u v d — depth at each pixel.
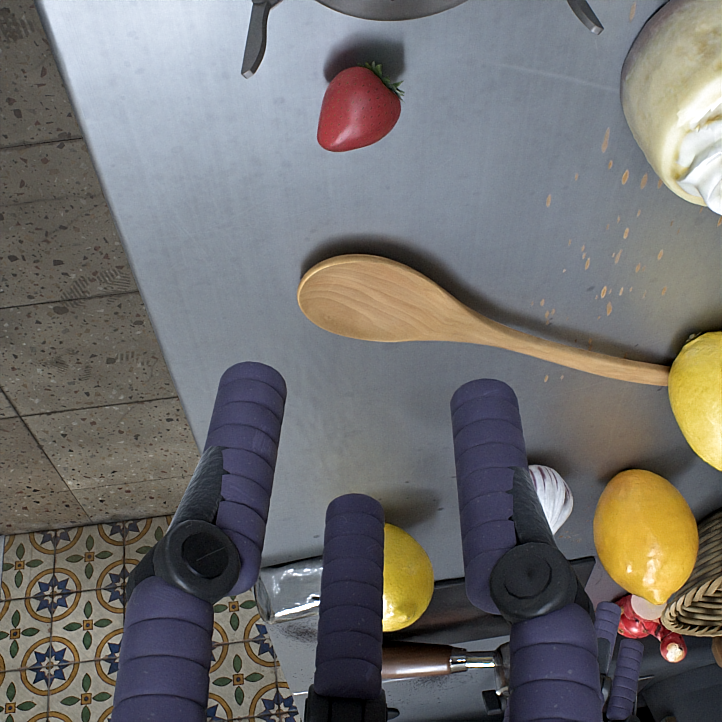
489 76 0.294
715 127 0.263
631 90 0.289
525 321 0.415
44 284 1.701
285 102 0.292
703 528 0.650
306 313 0.369
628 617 0.779
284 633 0.760
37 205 1.529
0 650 2.399
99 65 0.270
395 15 0.215
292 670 0.861
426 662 0.756
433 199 0.339
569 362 0.424
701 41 0.264
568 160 0.331
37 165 1.455
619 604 0.790
